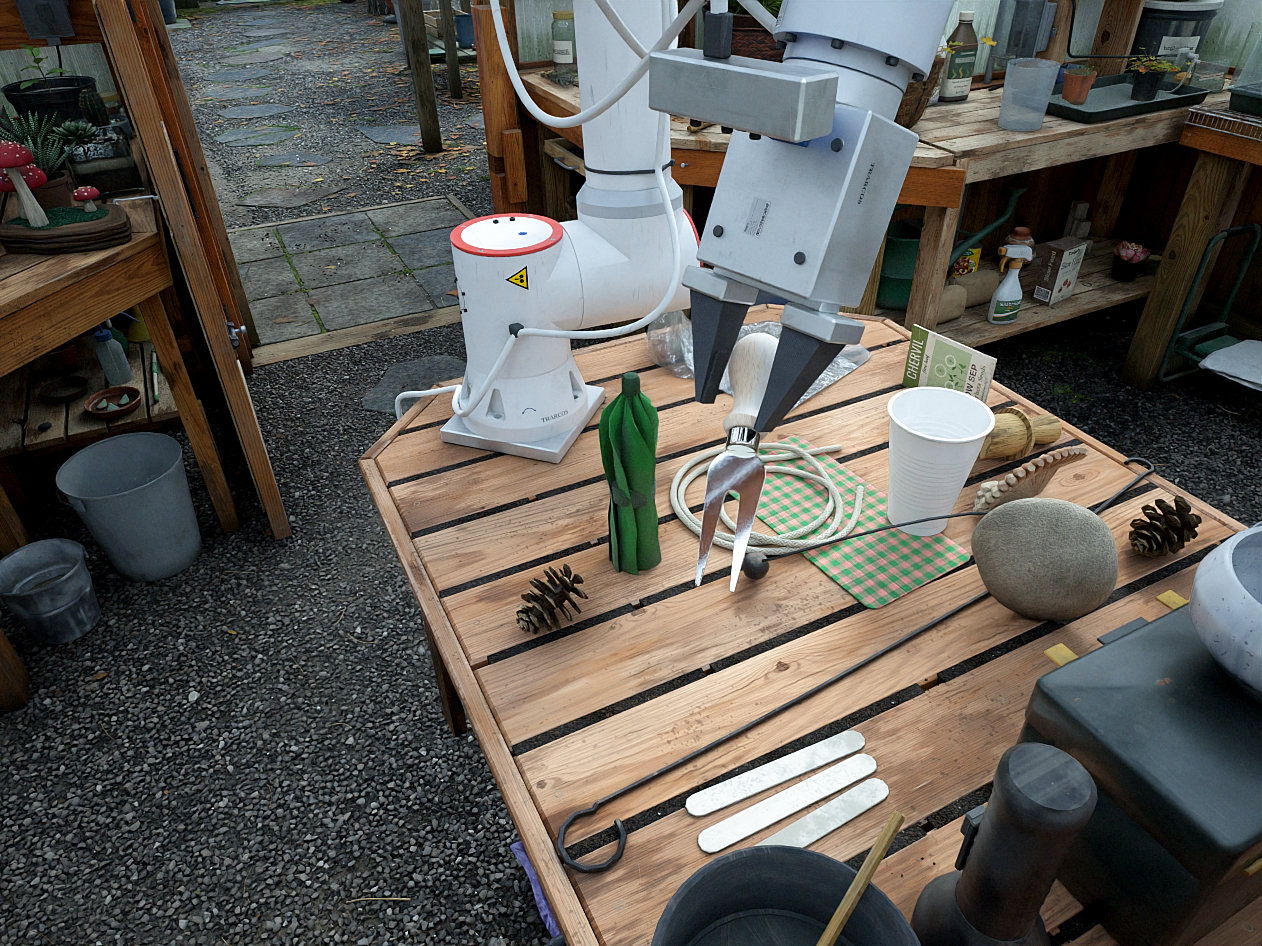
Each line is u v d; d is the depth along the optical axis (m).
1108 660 0.544
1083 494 0.904
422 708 1.698
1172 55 2.488
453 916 1.360
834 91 0.361
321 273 3.438
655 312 0.826
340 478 2.320
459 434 0.979
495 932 1.343
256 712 1.689
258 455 1.947
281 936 1.341
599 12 0.809
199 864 1.434
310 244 3.694
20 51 2.230
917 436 0.772
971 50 2.321
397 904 1.384
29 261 1.572
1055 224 3.141
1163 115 2.272
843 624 0.756
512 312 0.888
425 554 0.838
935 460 0.782
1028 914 0.468
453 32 5.634
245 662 1.799
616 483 0.768
